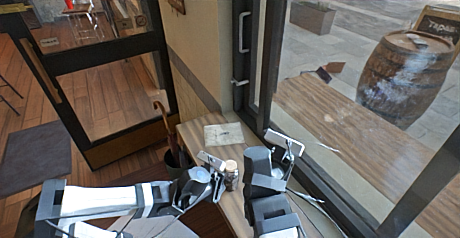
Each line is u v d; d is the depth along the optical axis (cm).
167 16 159.9
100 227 173.5
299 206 83.5
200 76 136.5
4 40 445.2
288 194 87.3
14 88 290.6
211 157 71.2
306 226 77.9
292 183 90.9
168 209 59.2
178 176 162.0
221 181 72.8
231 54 107.0
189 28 127.8
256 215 41.4
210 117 121.8
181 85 185.9
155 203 56.7
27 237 44.6
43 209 44.5
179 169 157.2
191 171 62.3
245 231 76.6
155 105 154.1
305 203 84.4
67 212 47.0
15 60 382.0
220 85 113.5
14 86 321.9
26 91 312.6
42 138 243.6
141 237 81.3
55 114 275.5
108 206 52.0
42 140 241.4
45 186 48.3
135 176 208.5
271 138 55.7
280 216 40.9
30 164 217.5
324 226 77.9
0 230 172.3
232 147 105.6
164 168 215.6
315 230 76.9
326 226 78.0
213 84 121.6
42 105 288.9
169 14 154.1
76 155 227.0
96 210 51.1
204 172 64.4
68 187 50.6
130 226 84.2
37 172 210.6
